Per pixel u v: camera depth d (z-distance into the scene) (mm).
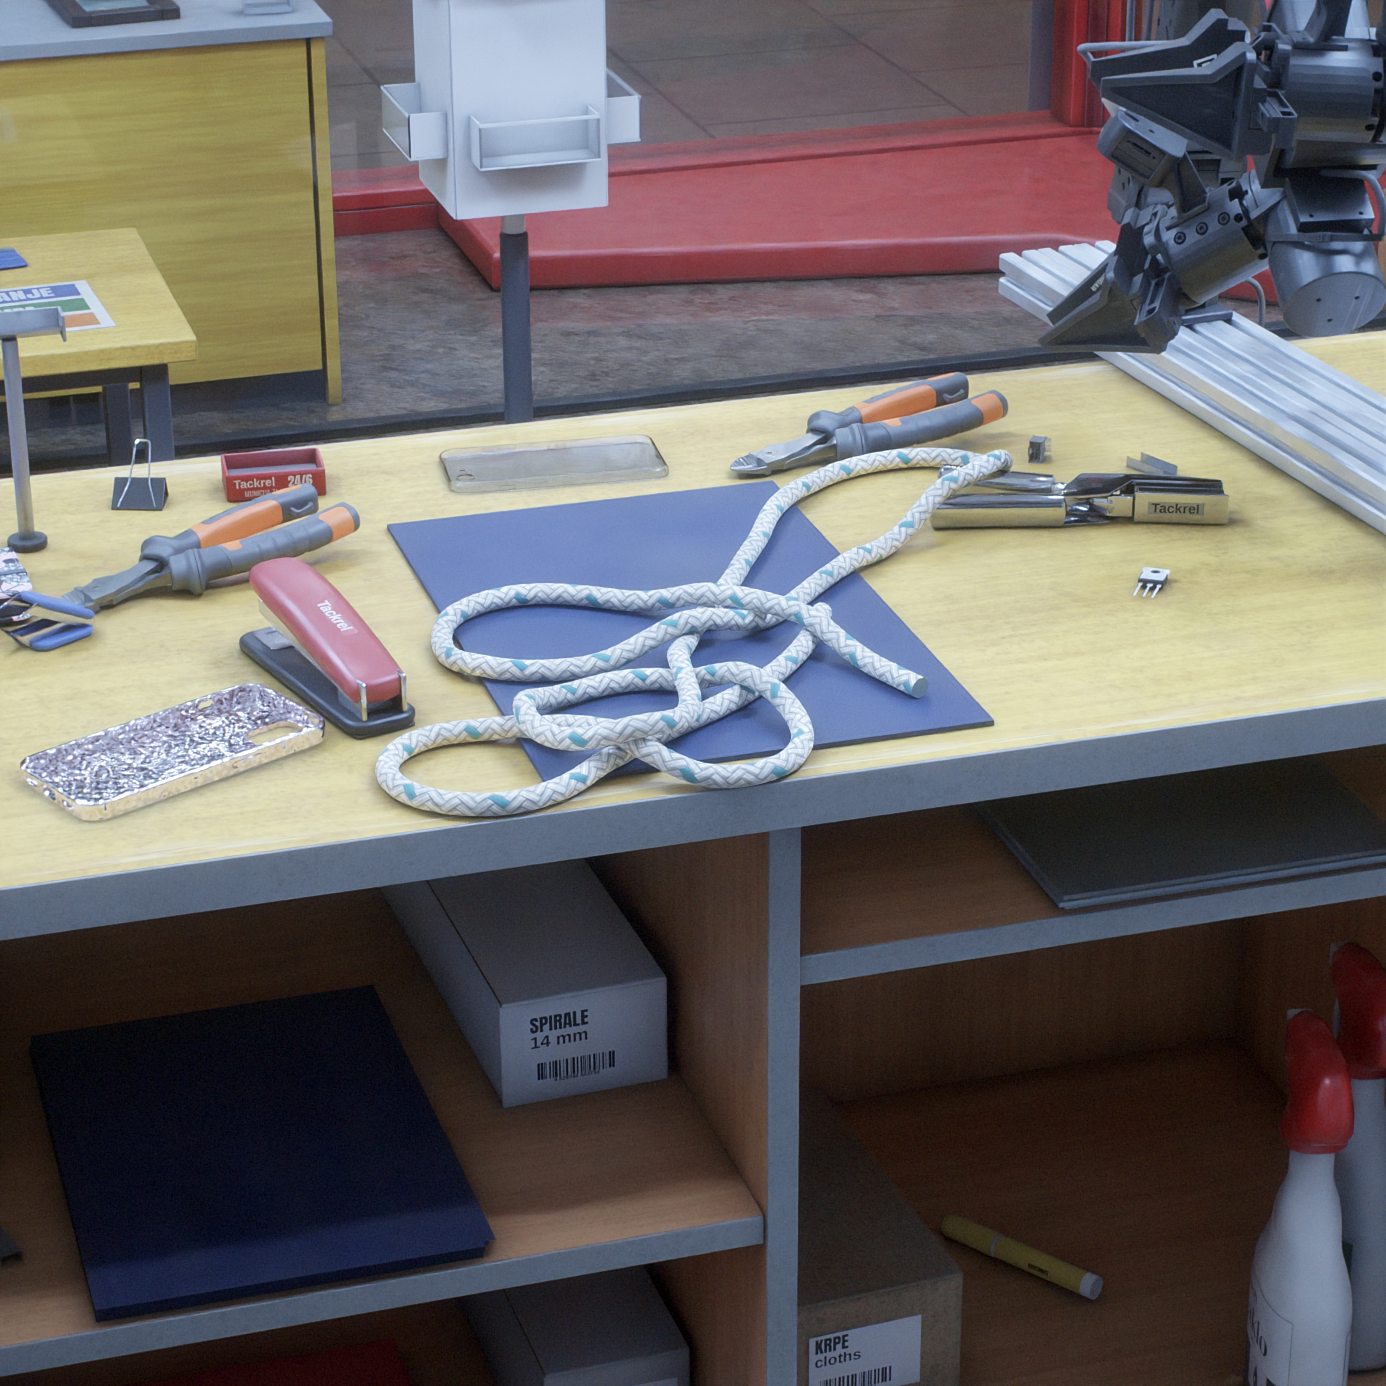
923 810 2030
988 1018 2553
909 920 1906
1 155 4399
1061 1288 2321
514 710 1816
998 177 5436
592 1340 2114
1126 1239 2374
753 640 1949
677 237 5150
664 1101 2041
